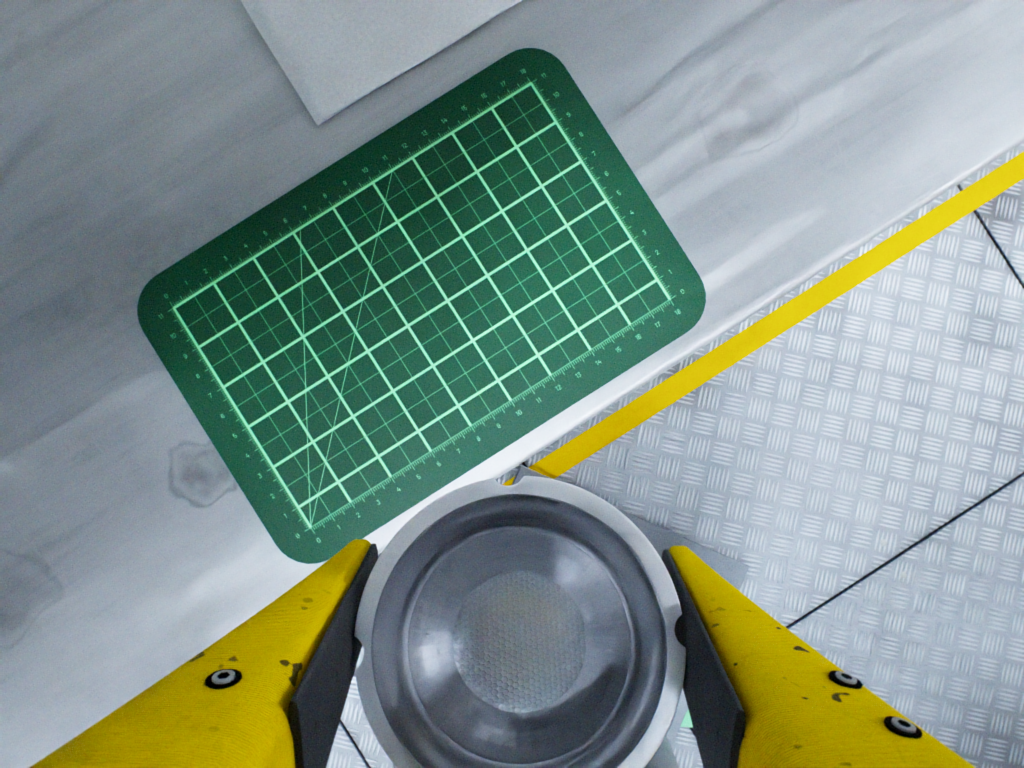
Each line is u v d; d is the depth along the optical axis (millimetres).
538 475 1269
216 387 401
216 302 402
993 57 410
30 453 403
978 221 1293
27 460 403
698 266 406
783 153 408
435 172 404
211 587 402
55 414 404
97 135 407
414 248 403
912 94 409
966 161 408
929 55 409
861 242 408
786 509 1281
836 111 409
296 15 406
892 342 1288
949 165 408
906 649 1276
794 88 409
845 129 408
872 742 79
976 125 409
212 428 401
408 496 400
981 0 410
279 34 406
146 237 406
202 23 409
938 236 1292
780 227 407
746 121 408
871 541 1280
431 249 403
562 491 117
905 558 1279
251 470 400
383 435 401
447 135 405
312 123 408
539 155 404
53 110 408
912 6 410
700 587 116
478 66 409
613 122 408
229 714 82
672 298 403
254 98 408
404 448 401
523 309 402
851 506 1281
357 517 400
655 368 405
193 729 79
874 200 408
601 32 409
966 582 1279
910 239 1291
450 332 402
